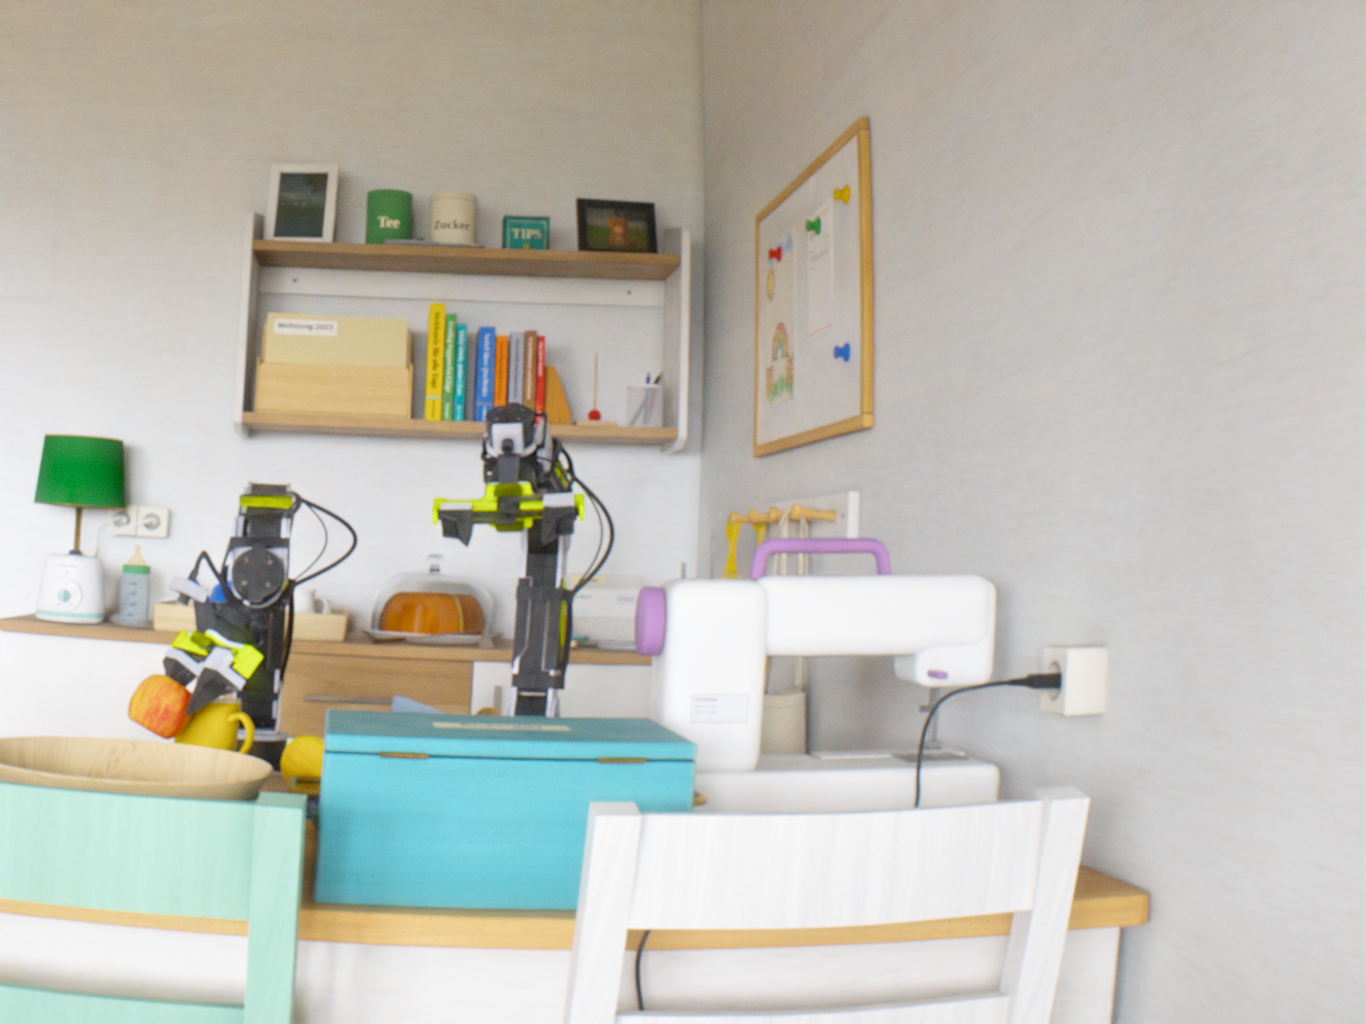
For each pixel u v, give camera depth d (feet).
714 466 10.715
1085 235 4.717
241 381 11.035
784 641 4.895
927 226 6.410
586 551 11.190
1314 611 3.096
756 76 9.957
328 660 9.952
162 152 12.236
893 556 6.547
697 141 11.755
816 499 7.737
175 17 12.466
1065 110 4.922
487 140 11.954
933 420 6.174
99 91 12.405
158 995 4.054
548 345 11.559
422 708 6.174
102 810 3.697
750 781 4.741
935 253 6.286
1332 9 3.187
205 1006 3.648
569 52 12.028
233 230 12.035
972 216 5.845
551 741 4.077
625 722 4.553
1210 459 3.724
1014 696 4.946
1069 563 4.625
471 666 9.833
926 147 6.461
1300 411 3.267
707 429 11.058
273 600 6.204
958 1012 3.453
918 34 6.600
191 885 3.641
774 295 9.050
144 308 11.983
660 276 11.357
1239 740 3.355
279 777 6.340
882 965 3.817
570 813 4.016
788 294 8.705
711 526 10.654
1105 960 3.662
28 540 11.695
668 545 11.123
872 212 7.257
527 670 7.141
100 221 12.173
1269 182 3.496
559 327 11.578
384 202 11.412
